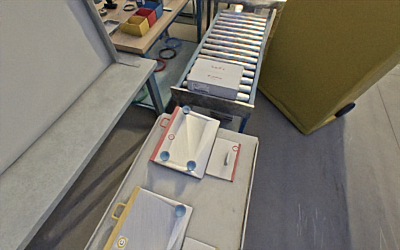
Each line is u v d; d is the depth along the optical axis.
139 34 1.190
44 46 0.739
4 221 0.624
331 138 1.754
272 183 1.508
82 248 1.259
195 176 0.703
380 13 0.988
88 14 0.887
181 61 2.169
